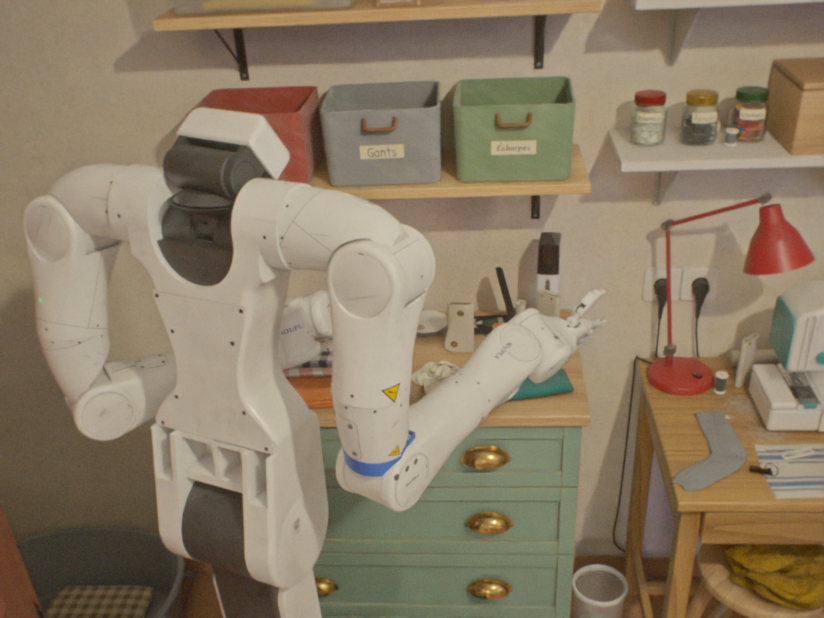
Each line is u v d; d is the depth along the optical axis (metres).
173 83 1.914
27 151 2.019
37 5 1.847
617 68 1.835
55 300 1.182
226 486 1.215
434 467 1.158
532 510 1.901
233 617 1.387
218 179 1.036
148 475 2.508
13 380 2.364
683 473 1.770
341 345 1.015
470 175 1.743
